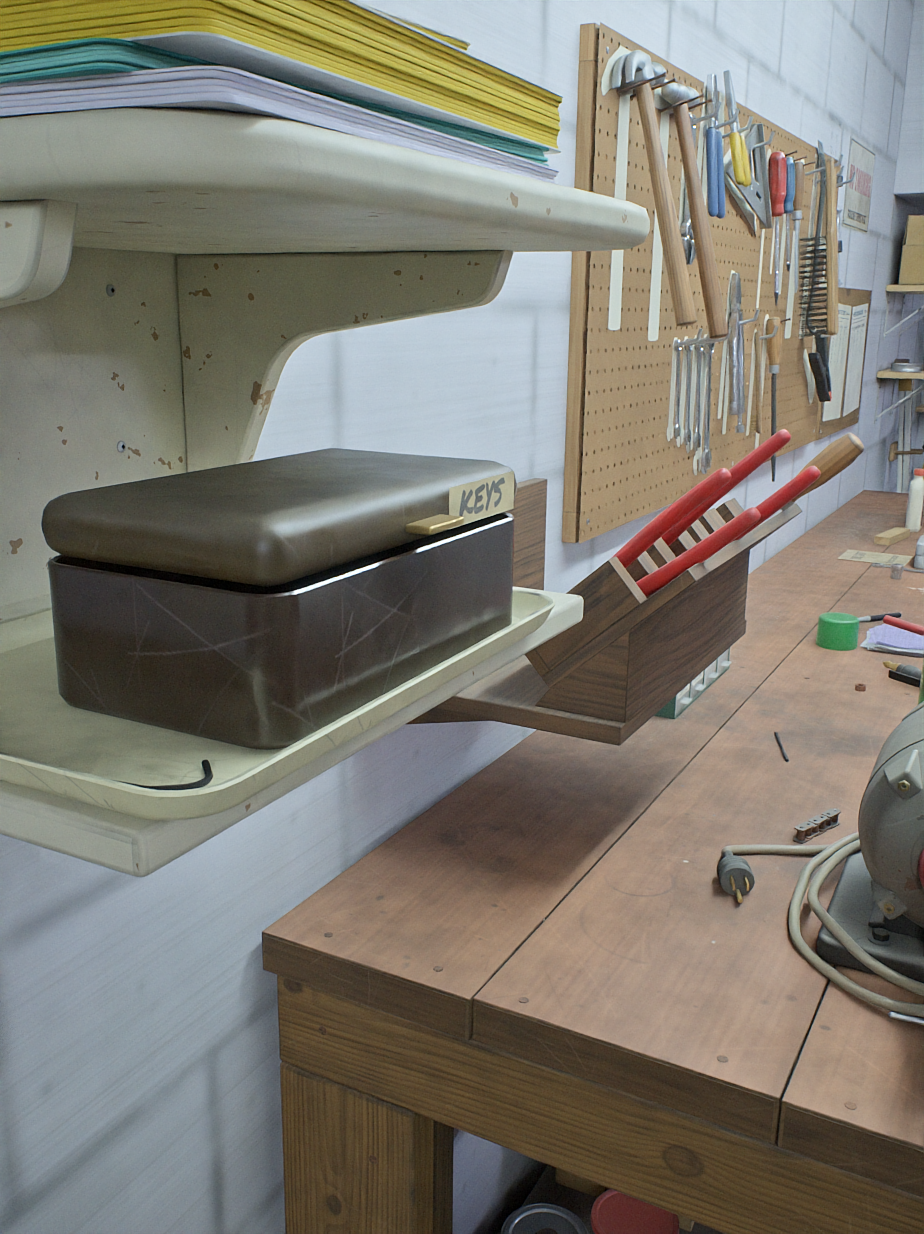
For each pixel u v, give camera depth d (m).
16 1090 0.776
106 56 0.328
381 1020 0.944
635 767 1.348
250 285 0.756
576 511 1.463
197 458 0.811
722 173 1.699
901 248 3.546
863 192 2.897
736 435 2.066
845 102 2.587
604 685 0.964
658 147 1.391
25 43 0.349
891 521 2.956
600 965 0.941
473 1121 0.921
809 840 1.167
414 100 0.422
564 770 1.336
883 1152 0.755
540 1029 0.869
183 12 0.321
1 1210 0.779
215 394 0.790
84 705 0.496
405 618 0.520
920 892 0.890
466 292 0.683
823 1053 0.833
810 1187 0.788
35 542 0.709
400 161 0.400
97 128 0.335
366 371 1.031
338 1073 0.982
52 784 0.414
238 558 0.435
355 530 0.474
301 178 0.355
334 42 0.374
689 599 1.082
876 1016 0.878
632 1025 0.862
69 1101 0.822
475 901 1.039
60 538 0.479
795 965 0.944
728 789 1.289
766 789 1.290
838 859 1.068
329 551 0.460
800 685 1.651
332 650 0.470
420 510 0.519
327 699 0.472
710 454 1.877
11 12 0.348
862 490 3.522
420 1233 0.996
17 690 0.527
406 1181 0.972
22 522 0.698
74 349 0.715
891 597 2.167
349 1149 0.997
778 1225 0.807
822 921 0.962
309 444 0.970
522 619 0.612
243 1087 1.012
